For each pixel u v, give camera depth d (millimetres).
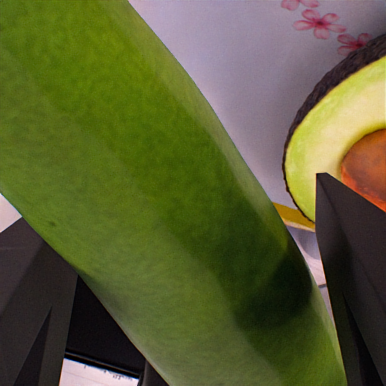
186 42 328
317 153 331
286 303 133
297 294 135
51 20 100
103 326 484
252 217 125
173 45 325
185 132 114
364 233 125
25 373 128
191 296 124
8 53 99
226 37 337
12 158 106
